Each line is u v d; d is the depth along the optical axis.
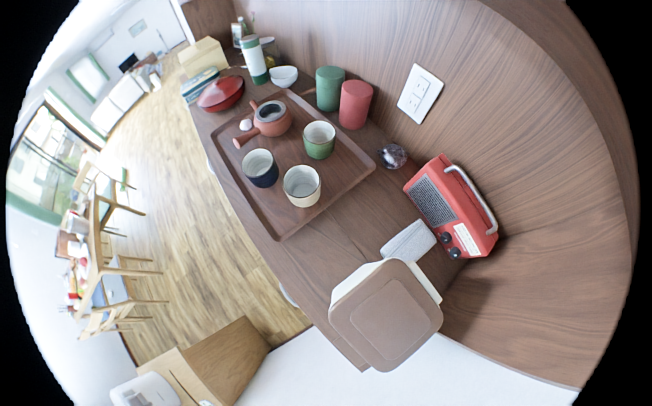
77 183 0.572
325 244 0.367
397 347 0.168
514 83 0.111
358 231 0.375
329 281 0.344
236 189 0.404
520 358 0.061
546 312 0.070
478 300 0.214
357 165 0.415
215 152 0.439
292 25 0.379
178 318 0.985
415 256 0.316
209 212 1.264
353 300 0.194
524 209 0.197
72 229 0.333
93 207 0.553
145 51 2.202
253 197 0.391
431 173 0.284
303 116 0.464
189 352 0.424
